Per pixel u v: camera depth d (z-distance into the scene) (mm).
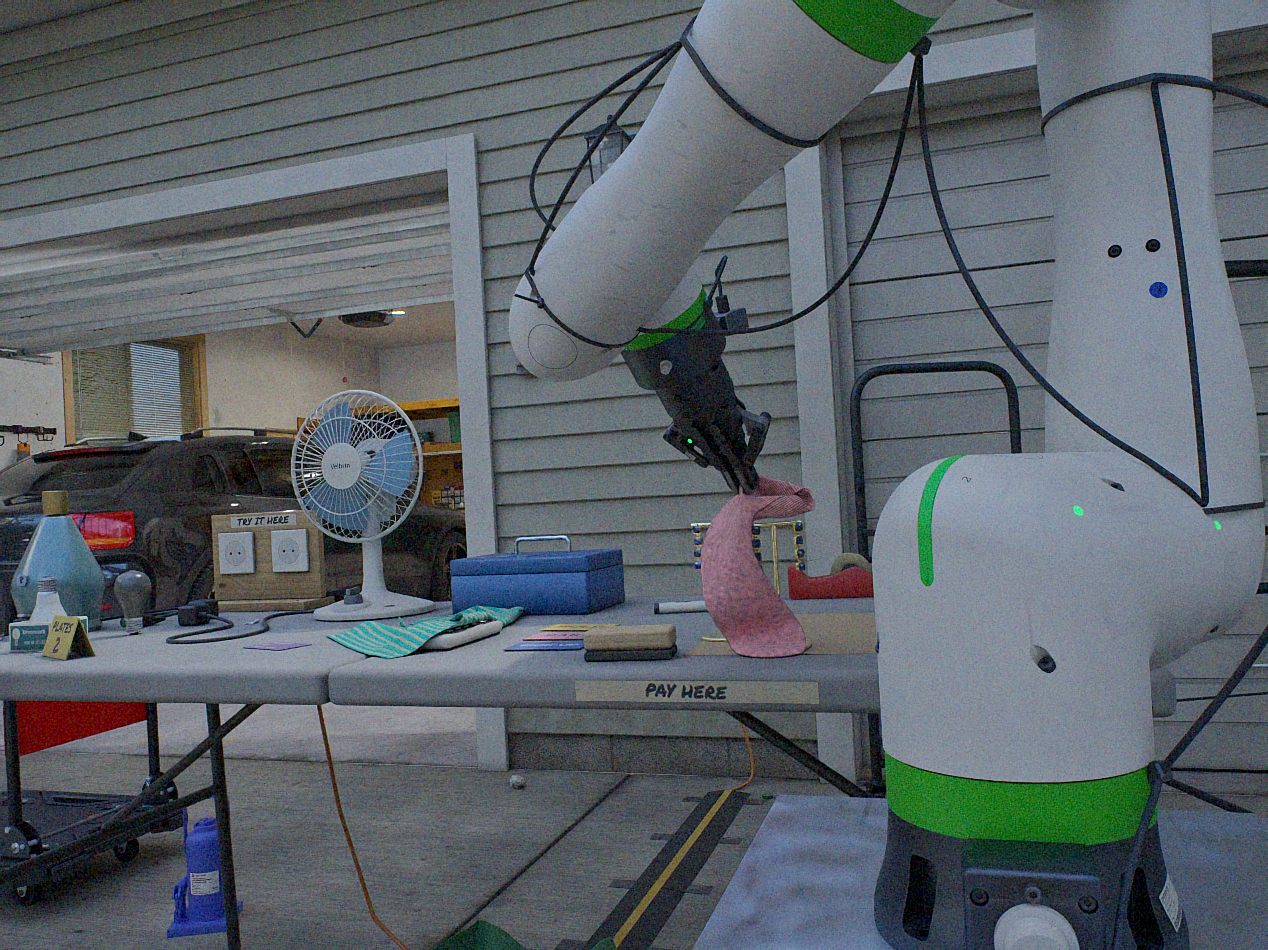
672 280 755
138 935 2226
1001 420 3170
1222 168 2975
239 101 3819
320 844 2777
